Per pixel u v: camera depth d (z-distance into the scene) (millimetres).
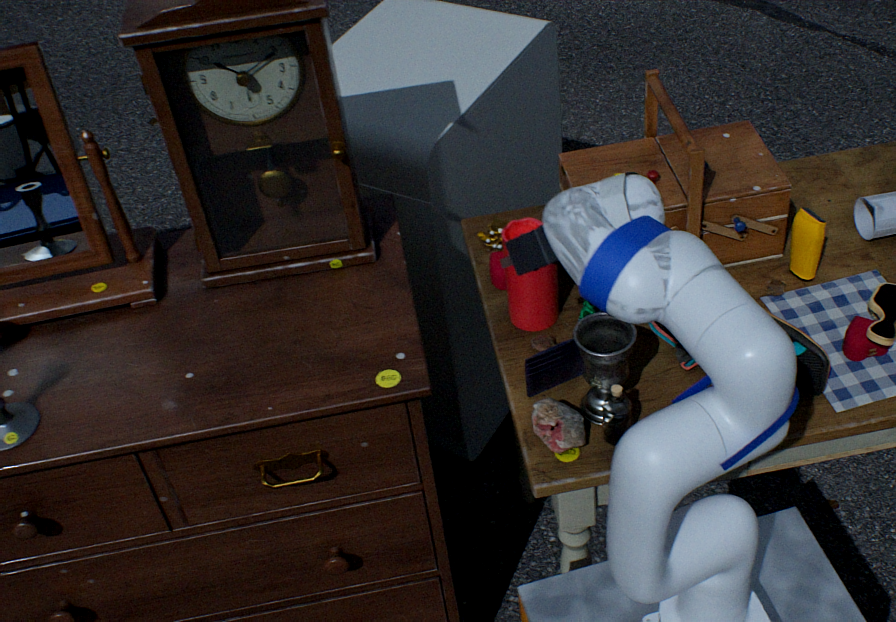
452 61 2130
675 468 1015
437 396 2364
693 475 1023
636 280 1036
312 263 1749
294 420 1550
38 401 1606
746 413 1010
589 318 1544
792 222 1883
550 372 1626
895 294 1673
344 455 1649
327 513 1732
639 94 3579
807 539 1486
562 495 1613
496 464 2516
